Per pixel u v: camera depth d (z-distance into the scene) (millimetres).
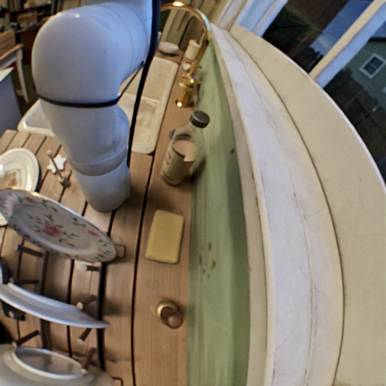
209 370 156
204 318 214
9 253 177
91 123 118
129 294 259
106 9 55
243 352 121
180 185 407
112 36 65
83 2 58
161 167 409
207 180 320
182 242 346
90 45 61
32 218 144
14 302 58
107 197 258
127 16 71
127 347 207
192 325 244
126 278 271
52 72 67
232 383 109
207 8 1542
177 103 546
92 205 283
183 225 365
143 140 773
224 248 212
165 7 290
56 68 65
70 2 887
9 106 470
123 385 155
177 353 232
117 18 63
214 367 150
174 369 211
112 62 79
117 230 304
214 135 331
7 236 187
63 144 140
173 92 582
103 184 218
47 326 158
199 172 376
